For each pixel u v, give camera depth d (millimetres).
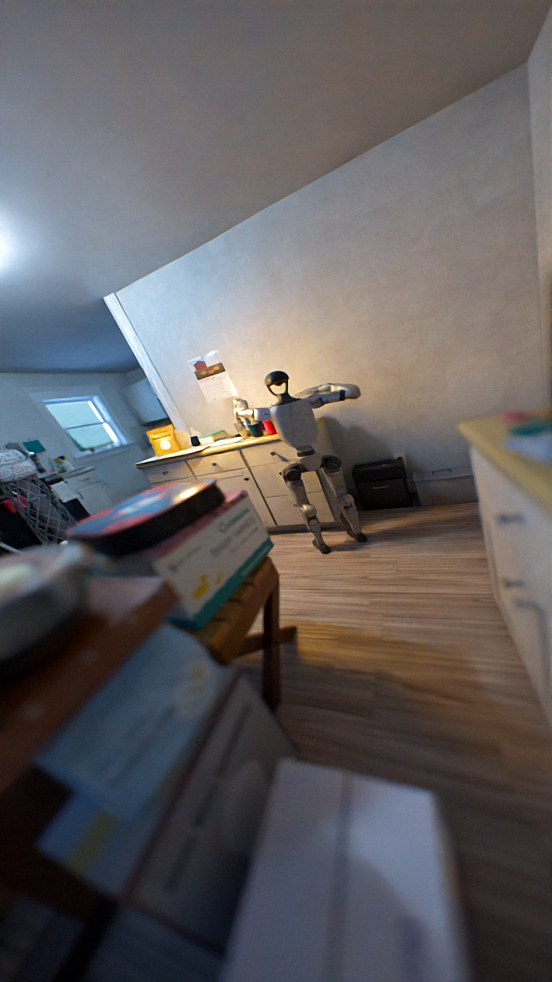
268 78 1051
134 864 419
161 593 582
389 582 1415
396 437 2177
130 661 563
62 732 454
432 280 1682
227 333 2171
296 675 1064
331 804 518
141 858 423
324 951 384
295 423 1500
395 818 488
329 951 383
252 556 1070
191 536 833
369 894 421
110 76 923
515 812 628
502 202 1459
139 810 467
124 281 2144
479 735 768
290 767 591
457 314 1724
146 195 1418
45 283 1914
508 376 1796
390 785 528
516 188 1424
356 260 1740
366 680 983
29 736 367
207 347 2268
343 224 1678
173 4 804
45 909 662
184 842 479
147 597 554
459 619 1120
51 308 2264
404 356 1908
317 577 1595
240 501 1062
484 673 912
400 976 360
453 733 786
